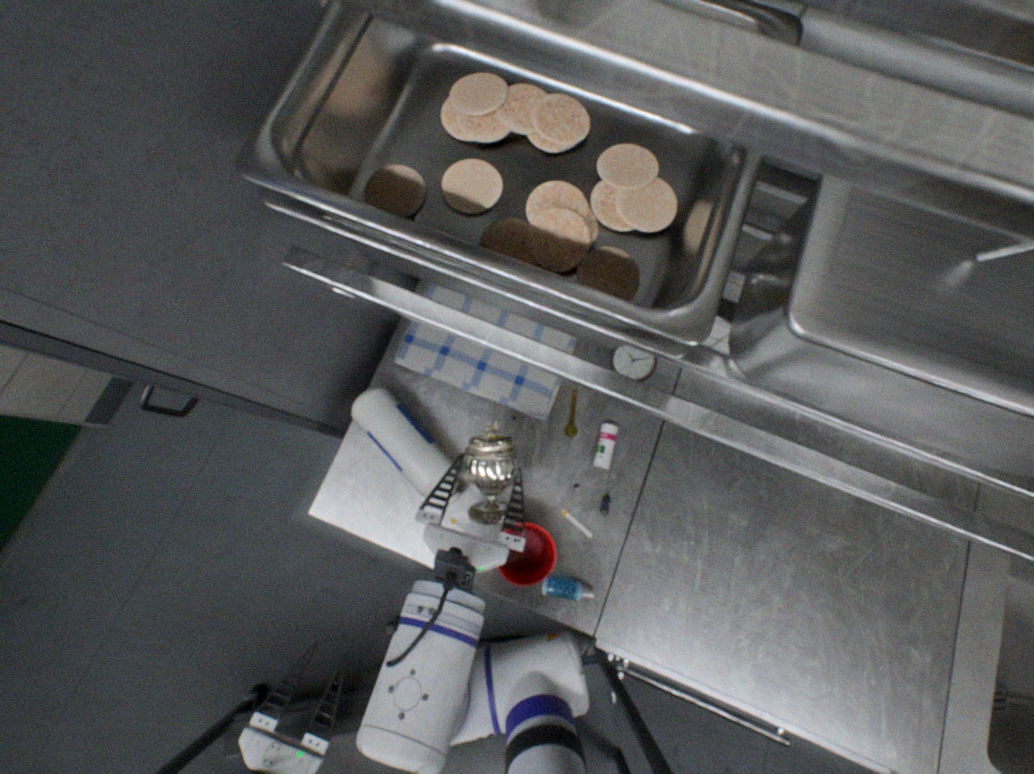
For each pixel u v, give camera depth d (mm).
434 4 119
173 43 385
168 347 487
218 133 452
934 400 308
